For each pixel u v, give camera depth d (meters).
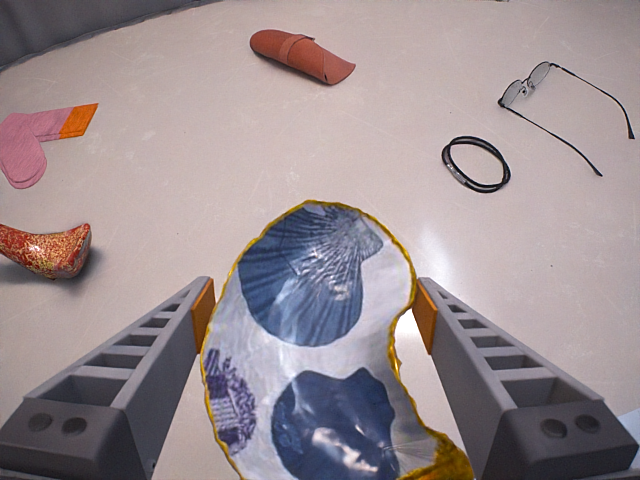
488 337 0.093
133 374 0.076
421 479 0.096
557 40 0.563
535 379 0.076
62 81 0.644
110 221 0.453
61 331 0.382
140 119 0.549
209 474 0.301
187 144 0.508
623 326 0.327
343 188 0.442
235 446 0.100
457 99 0.503
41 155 0.532
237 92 0.555
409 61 0.555
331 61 0.535
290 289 0.137
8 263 0.437
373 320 0.124
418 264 0.384
